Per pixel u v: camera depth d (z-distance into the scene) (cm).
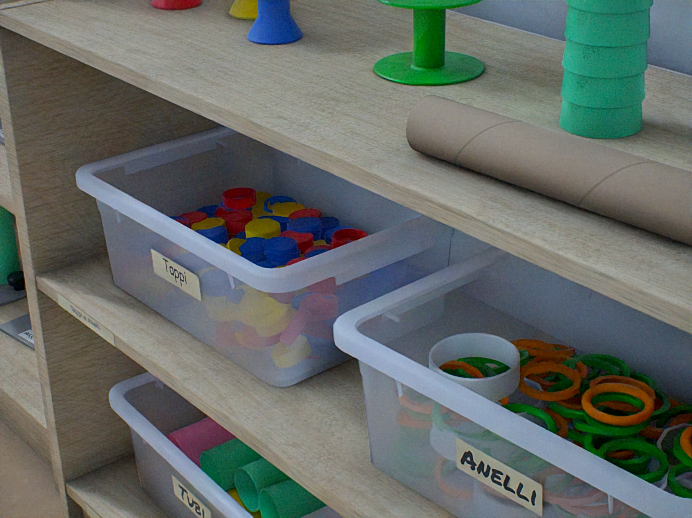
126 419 151.3
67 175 147.1
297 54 117.8
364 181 91.8
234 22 128.5
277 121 100.9
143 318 138.4
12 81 138.7
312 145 95.9
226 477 148.5
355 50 118.6
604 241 79.3
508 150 85.4
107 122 148.2
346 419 119.3
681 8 112.2
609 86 94.2
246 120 102.0
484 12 131.9
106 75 146.0
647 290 73.3
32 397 180.6
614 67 93.4
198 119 156.4
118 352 160.4
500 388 107.3
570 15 94.2
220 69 113.9
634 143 94.9
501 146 85.8
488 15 131.5
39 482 178.8
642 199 78.2
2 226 208.2
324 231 144.1
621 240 79.3
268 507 144.6
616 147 94.2
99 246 153.2
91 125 146.9
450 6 105.5
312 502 141.4
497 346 112.8
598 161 80.9
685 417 108.7
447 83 108.4
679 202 76.4
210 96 107.0
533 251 79.9
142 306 140.9
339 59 116.0
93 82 145.2
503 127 86.5
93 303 141.8
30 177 144.0
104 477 162.6
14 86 139.0
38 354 166.6
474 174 89.8
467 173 90.0
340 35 123.4
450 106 90.3
